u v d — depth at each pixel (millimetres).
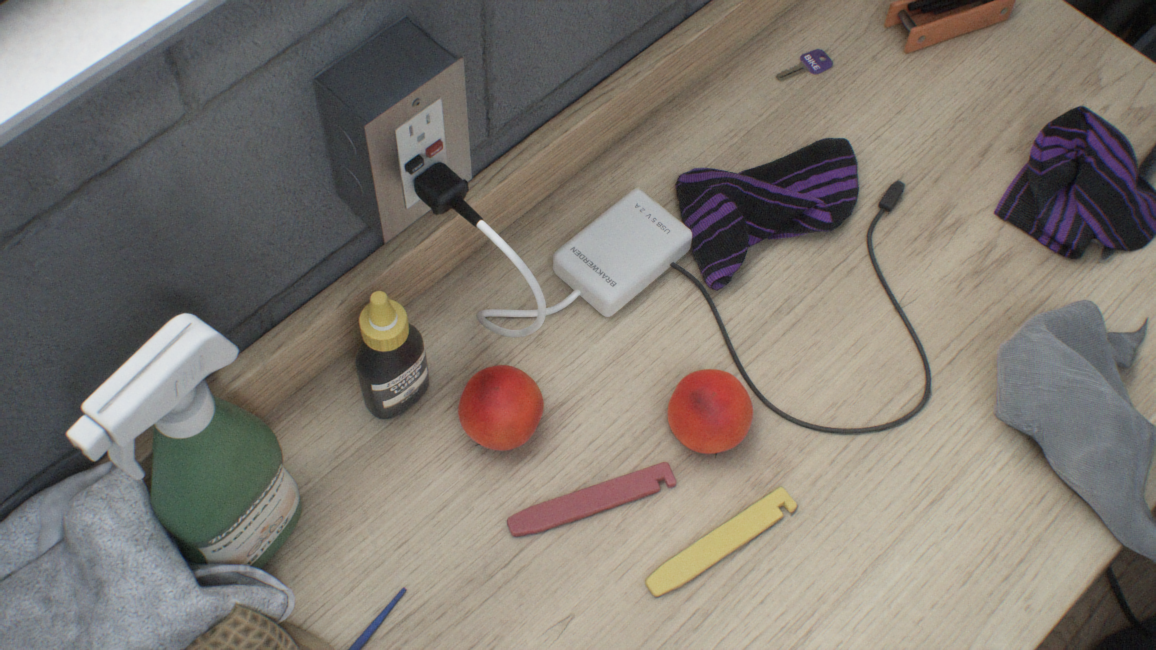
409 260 939
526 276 800
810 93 1092
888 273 1006
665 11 1022
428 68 763
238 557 836
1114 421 894
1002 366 916
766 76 1100
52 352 746
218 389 876
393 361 875
